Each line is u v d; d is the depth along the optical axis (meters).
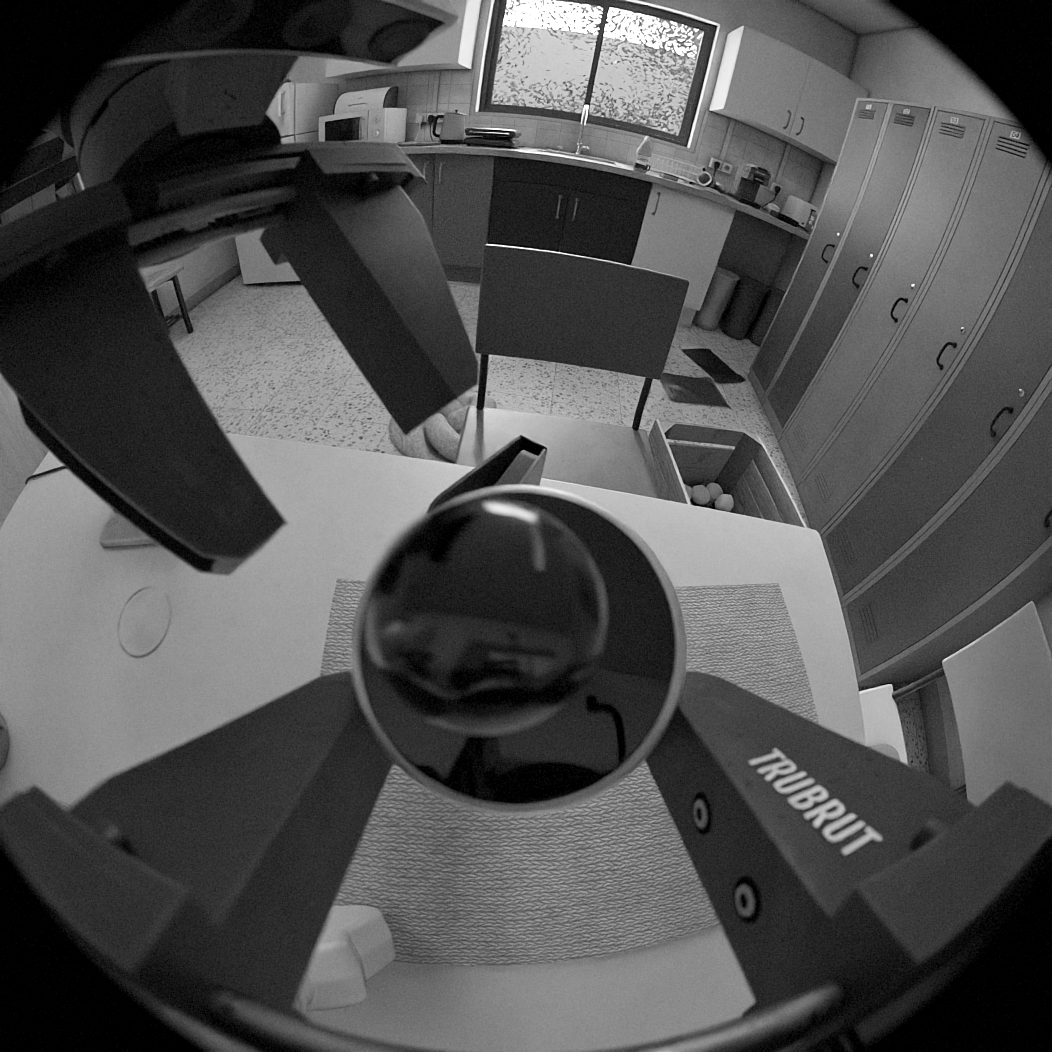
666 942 0.187
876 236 0.993
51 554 0.276
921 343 0.873
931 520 0.851
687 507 0.447
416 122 1.833
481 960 0.171
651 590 0.073
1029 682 0.291
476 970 0.167
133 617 0.273
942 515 0.809
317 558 0.350
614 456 0.880
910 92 0.643
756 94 1.268
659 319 0.756
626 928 0.194
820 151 1.428
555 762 0.062
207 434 0.055
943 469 0.812
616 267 0.688
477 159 1.715
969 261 0.580
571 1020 0.141
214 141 0.050
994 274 0.496
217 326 1.923
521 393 1.731
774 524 0.452
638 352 0.810
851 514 1.235
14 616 0.211
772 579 0.402
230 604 0.307
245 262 2.092
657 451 1.244
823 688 0.328
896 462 1.021
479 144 1.734
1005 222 0.378
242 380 1.610
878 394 1.111
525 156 1.664
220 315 2.012
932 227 0.691
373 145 0.094
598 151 1.996
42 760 0.147
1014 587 0.545
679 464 1.411
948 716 0.872
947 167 0.505
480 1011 0.143
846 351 1.285
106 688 0.224
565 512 0.079
